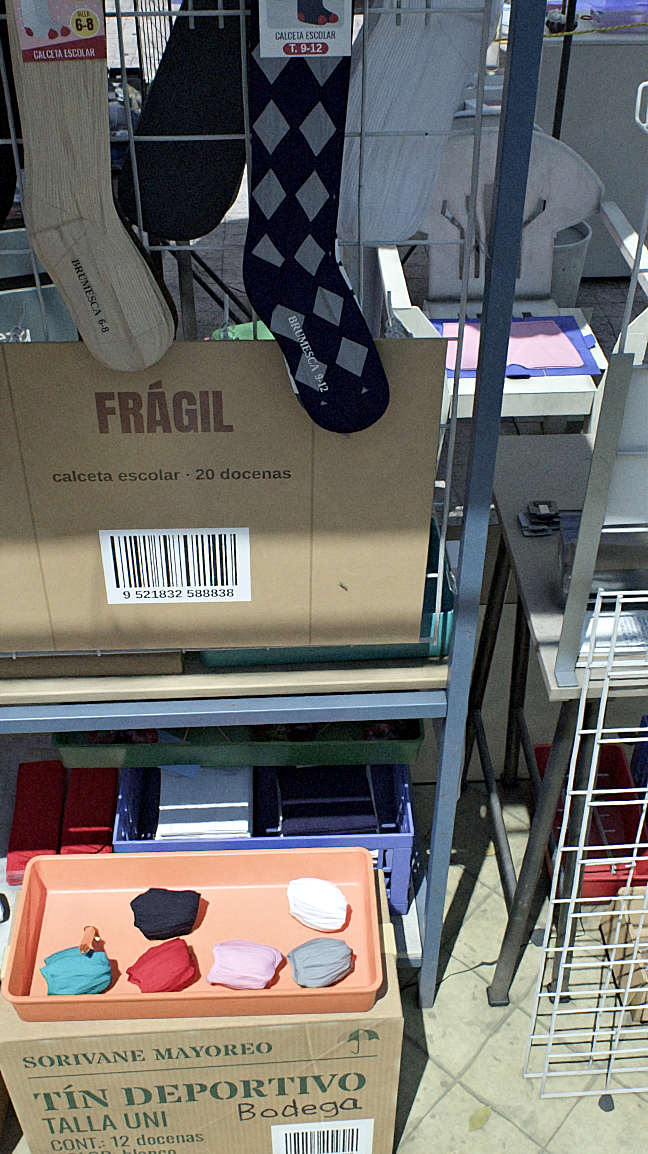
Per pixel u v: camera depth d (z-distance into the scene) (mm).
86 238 976
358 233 1043
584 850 1616
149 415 1143
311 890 1451
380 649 1418
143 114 991
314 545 1257
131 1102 1468
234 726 1830
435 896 1647
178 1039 1377
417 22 953
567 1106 1715
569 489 1652
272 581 1287
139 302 1018
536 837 1594
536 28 913
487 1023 1820
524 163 982
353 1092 1491
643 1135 1681
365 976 1418
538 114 3552
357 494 1217
